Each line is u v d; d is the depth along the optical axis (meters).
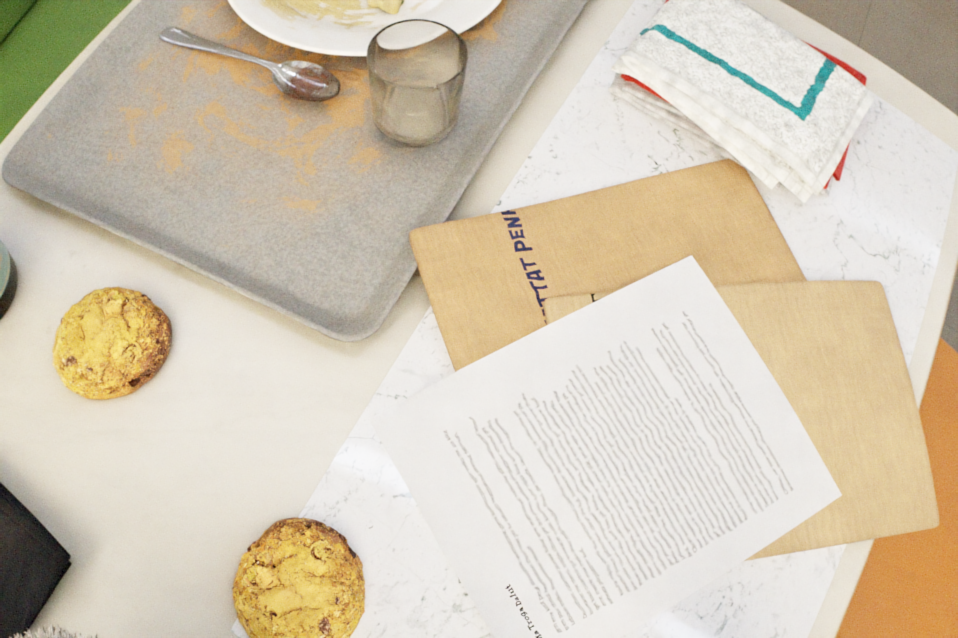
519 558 0.608
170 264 0.657
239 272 0.648
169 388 0.632
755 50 0.679
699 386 0.638
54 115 0.678
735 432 0.631
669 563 0.608
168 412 0.627
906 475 0.634
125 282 0.652
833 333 0.655
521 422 0.627
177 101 0.690
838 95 0.673
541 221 0.669
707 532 0.615
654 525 0.614
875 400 0.645
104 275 0.653
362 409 0.633
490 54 0.712
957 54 1.722
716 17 0.687
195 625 0.590
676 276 0.660
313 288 0.649
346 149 0.681
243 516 0.610
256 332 0.645
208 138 0.680
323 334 0.646
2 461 0.613
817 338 0.653
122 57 0.703
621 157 0.696
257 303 0.651
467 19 0.698
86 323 0.617
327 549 0.588
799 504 0.623
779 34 0.685
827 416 0.638
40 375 0.631
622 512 0.614
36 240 0.659
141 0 0.707
